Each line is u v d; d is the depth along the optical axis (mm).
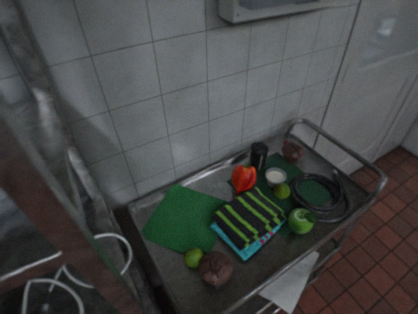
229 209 814
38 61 499
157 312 1251
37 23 479
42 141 435
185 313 642
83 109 637
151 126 778
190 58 704
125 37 584
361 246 1653
